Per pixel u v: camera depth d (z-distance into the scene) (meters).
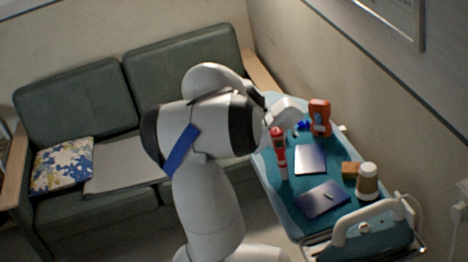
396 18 1.000
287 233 1.272
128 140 2.427
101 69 2.340
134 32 2.501
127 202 2.119
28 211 2.122
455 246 1.052
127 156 2.318
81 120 2.420
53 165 2.232
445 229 1.083
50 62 2.469
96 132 2.464
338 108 1.623
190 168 0.795
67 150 2.308
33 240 2.142
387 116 1.241
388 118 1.239
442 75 0.908
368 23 1.172
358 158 1.423
